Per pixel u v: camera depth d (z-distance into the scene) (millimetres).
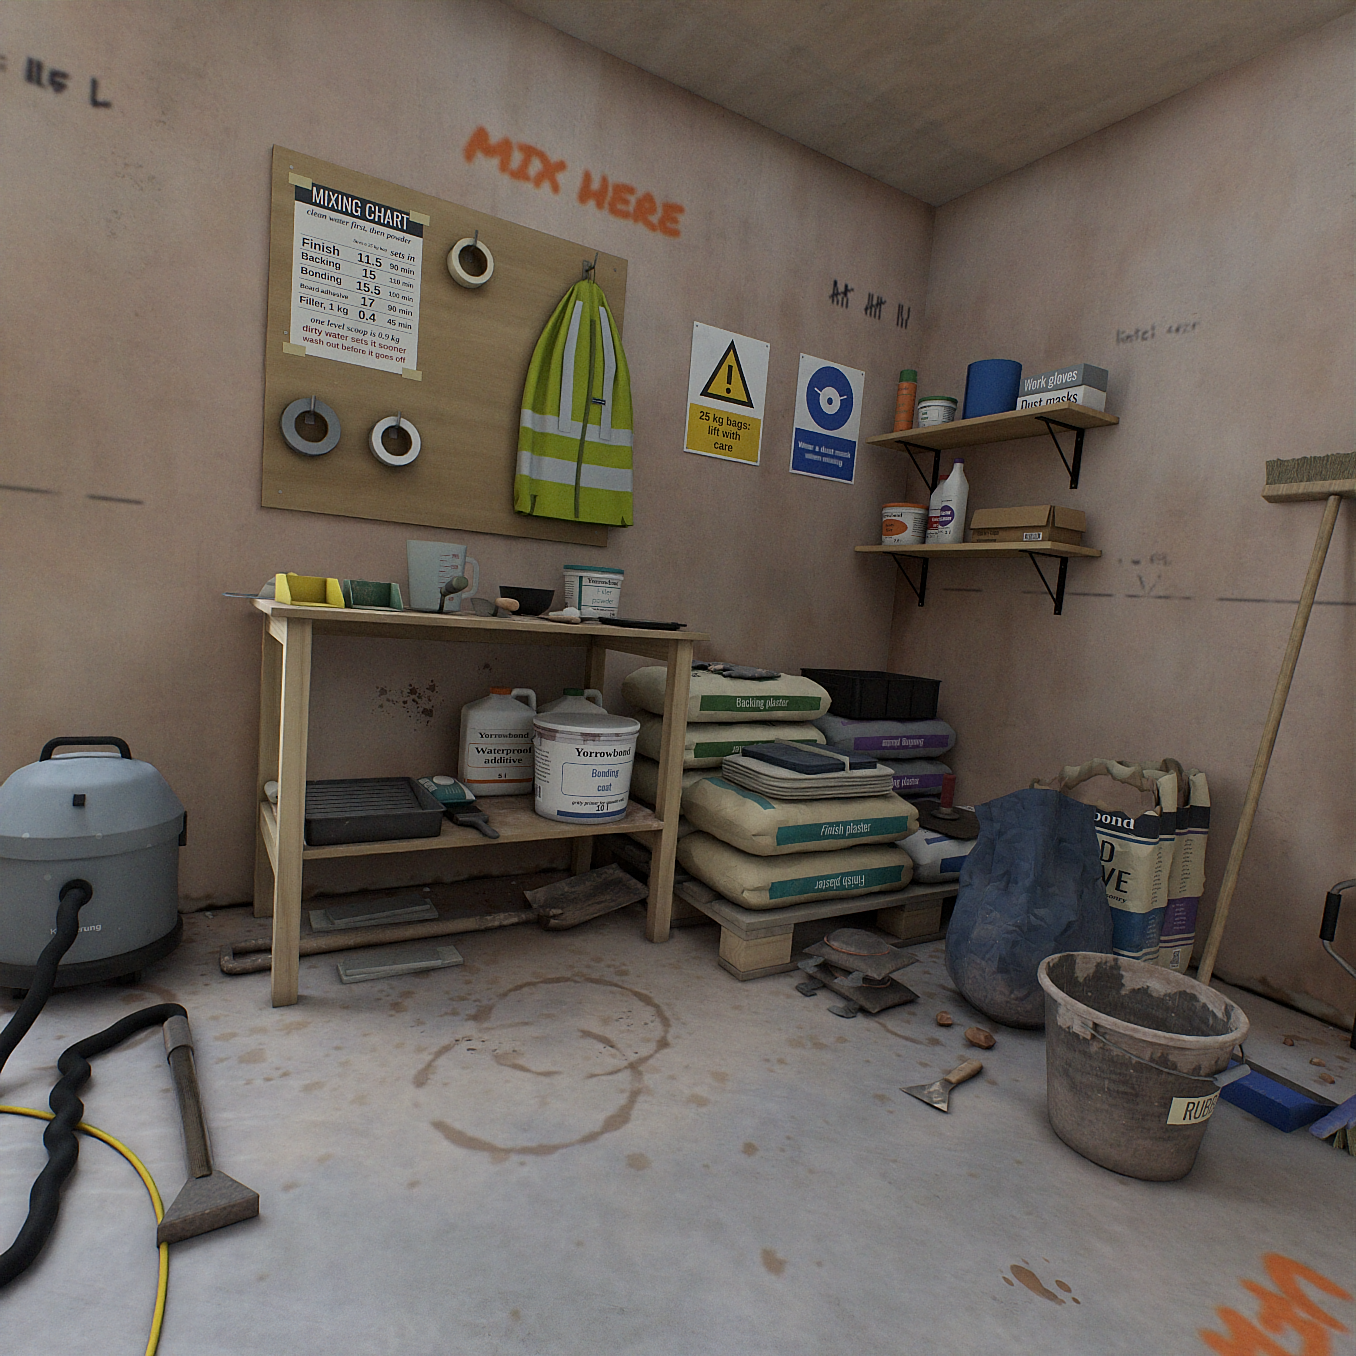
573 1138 1315
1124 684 2384
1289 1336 1050
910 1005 1867
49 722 1849
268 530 2027
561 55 2251
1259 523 2094
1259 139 2113
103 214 1787
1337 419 1957
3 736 1809
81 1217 1079
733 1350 964
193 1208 1067
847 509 2984
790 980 1943
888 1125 1417
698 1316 1006
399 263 2088
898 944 2182
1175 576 2268
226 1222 1082
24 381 1753
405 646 2232
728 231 2588
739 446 2704
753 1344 974
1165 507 2295
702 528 2675
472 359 2212
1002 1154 1365
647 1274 1062
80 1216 1080
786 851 1979
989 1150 1372
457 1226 1116
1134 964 1540
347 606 1784
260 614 2041
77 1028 1506
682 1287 1047
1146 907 1948
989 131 2536
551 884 2306
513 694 2217
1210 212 2210
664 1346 962
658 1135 1340
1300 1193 1330
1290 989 2016
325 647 2128
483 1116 1351
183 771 1997
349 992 1717
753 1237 1140
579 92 2290
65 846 1528
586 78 2295
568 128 2286
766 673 2442
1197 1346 1023
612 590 2285
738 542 2755
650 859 2355
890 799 2186
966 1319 1034
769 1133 1369
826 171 2751
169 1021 1486
